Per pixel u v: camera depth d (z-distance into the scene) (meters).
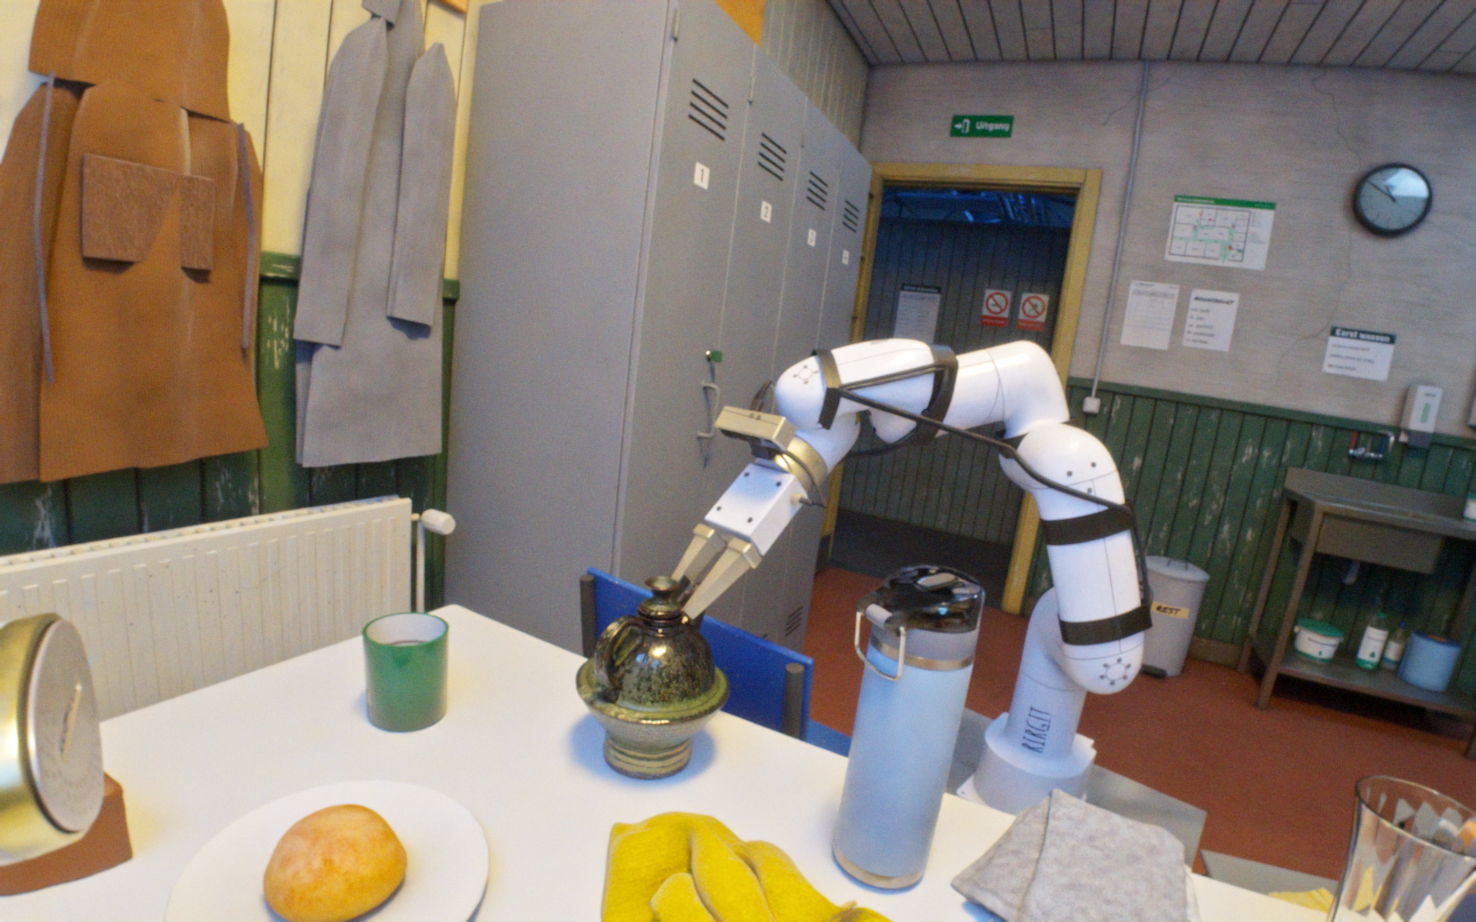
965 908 0.491
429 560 1.471
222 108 0.858
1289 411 2.685
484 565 1.449
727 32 1.249
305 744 0.575
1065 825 0.512
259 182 0.951
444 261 1.360
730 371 1.540
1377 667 2.518
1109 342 2.991
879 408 0.651
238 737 0.565
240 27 0.914
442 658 0.636
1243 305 2.729
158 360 0.831
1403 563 2.256
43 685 0.186
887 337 4.894
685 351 1.350
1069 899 0.440
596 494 1.285
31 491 0.801
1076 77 2.904
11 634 0.196
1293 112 2.545
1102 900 0.435
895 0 2.638
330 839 0.402
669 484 1.394
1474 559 2.404
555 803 0.557
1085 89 2.894
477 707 0.683
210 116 0.848
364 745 0.590
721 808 0.581
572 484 1.309
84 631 0.822
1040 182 3.030
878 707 0.482
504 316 1.340
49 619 0.218
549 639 1.387
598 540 1.296
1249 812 1.804
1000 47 2.910
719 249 1.390
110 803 0.394
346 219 1.040
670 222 1.215
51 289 0.721
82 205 0.725
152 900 0.385
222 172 0.878
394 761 0.575
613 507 1.270
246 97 0.948
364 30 1.000
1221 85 2.651
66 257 0.729
